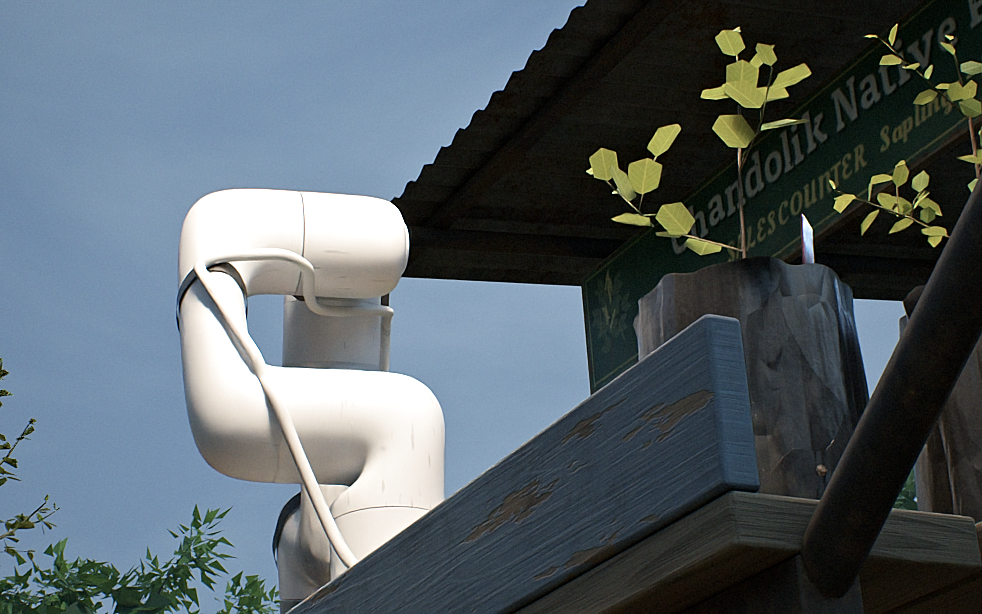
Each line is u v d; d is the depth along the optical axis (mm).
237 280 1410
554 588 877
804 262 1114
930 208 1176
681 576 786
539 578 885
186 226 1465
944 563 796
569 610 860
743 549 755
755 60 1187
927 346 717
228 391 1318
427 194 3967
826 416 1011
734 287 1037
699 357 790
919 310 721
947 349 715
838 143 3487
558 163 3942
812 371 1020
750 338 1025
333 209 1486
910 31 3344
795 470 993
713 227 3823
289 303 1575
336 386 1337
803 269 1050
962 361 720
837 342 1040
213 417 1315
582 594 852
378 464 1323
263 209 1469
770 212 3651
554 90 3627
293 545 1520
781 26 3531
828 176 3501
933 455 1073
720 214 3806
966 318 709
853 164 3438
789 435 1001
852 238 4571
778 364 1018
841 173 3467
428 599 986
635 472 822
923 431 732
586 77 3530
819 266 1058
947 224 4610
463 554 958
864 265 4560
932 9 3298
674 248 3944
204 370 1337
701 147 3956
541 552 886
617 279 4135
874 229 4534
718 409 774
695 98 3764
